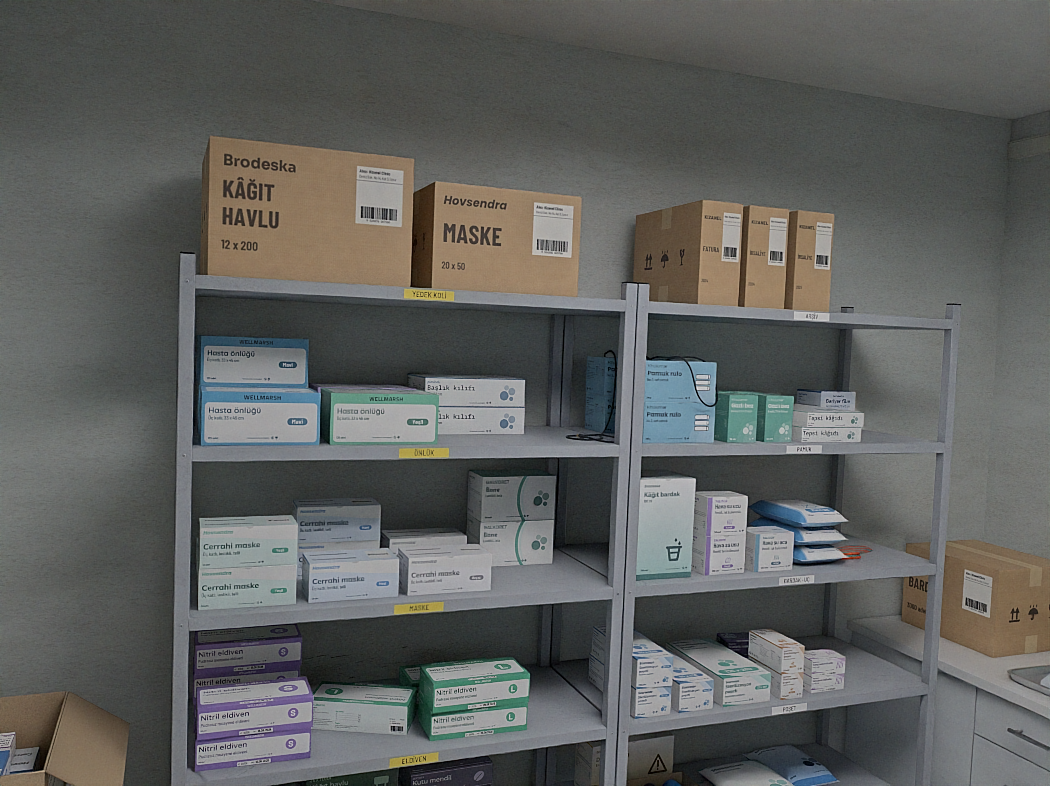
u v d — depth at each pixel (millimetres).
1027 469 3027
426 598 1990
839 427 2389
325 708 2081
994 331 3142
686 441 2225
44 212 2063
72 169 2078
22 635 2105
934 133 2986
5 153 2027
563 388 2512
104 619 2167
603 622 2659
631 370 2113
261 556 1882
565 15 2278
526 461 2536
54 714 1945
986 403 3151
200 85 2164
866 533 2996
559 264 2116
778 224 2307
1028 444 3025
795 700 2370
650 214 2458
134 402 2159
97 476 2140
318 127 2270
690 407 2223
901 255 2971
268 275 1855
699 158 2672
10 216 2039
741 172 2727
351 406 1920
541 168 2494
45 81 2046
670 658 2233
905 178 2955
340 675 2385
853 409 2729
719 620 2807
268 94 2222
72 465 2119
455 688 2051
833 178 2851
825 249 2368
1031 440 3015
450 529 2314
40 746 1940
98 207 2102
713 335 2730
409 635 2446
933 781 2651
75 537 2132
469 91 2405
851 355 2924
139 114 2121
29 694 2119
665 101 2618
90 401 2124
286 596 1901
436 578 2025
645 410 2179
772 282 2313
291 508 2309
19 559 2092
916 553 2921
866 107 2879
